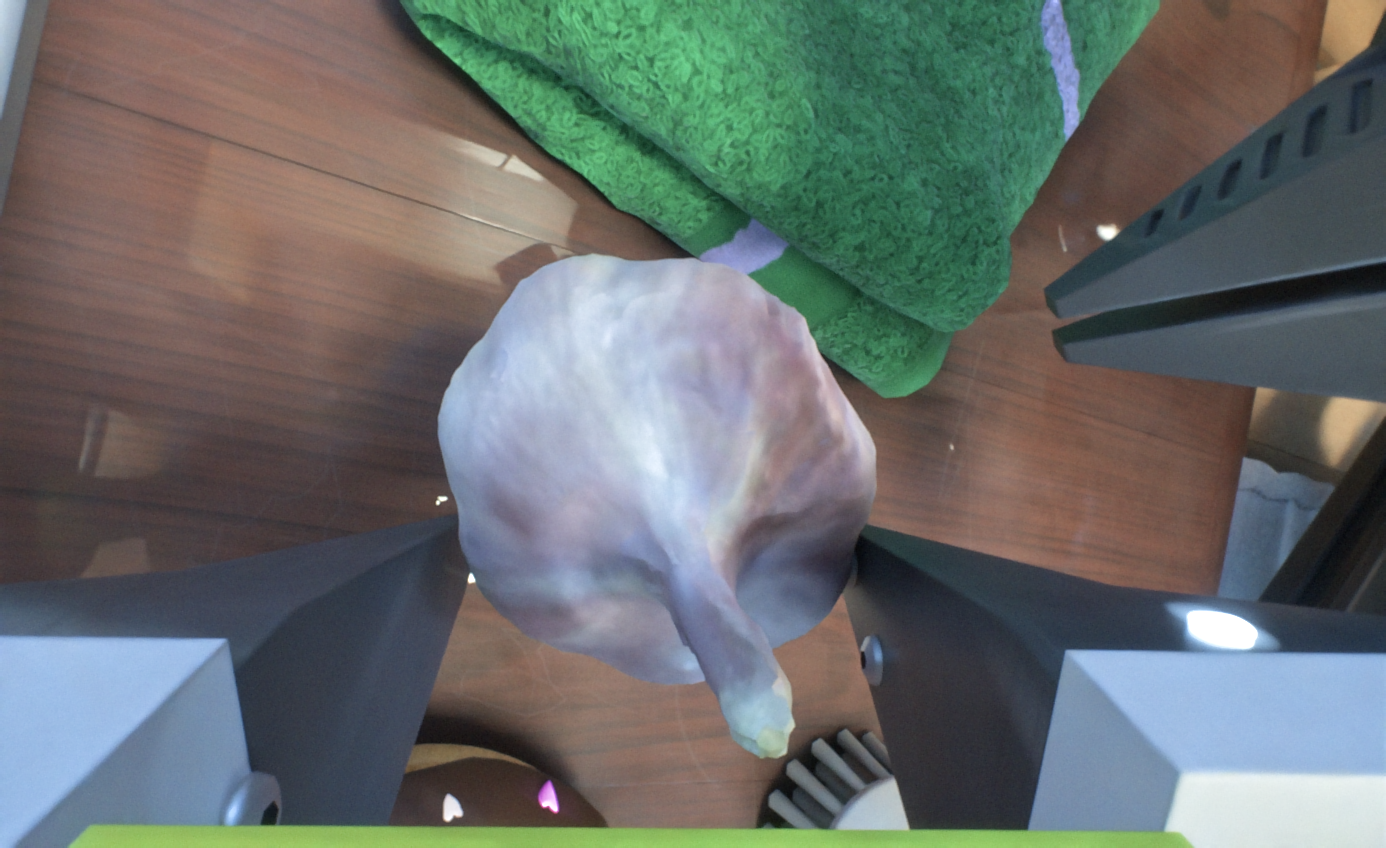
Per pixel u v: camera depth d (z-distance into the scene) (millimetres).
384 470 148
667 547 67
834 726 206
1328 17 372
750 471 71
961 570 74
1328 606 284
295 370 140
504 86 143
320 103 138
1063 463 243
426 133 147
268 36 134
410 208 147
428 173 148
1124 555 262
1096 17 202
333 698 61
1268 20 278
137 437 129
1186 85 258
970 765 61
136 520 130
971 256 149
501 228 155
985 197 153
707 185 152
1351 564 293
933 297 154
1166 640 54
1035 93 192
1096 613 58
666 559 67
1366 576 271
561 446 74
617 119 151
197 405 133
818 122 141
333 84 139
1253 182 76
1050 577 71
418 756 142
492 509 77
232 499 137
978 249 149
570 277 81
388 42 143
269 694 51
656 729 181
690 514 69
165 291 130
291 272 138
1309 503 379
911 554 82
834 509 78
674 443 71
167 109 128
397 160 145
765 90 135
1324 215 71
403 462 150
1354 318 74
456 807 128
